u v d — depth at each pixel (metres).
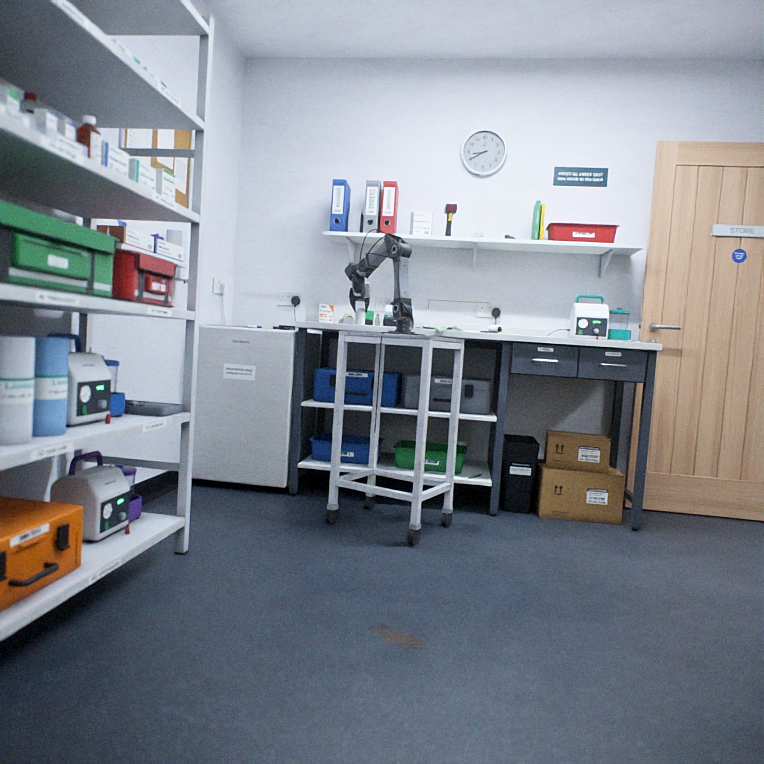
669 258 3.229
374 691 1.411
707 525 3.086
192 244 2.131
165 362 2.949
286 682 1.424
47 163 1.458
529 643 1.697
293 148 3.637
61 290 1.507
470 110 3.485
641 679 1.545
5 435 1.383
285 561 2.195
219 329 3.104
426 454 3.133
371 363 3.637
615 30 3.072
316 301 3.664
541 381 3.505
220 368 3.114
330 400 3.158
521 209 3.473
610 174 3.397
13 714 1.242
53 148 1.361
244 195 3.693
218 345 3.109
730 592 2.185
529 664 1.582
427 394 2.434
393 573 2.150
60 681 1.367
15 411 1.392
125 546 1.850
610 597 2.065
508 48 3.326
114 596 1.816
